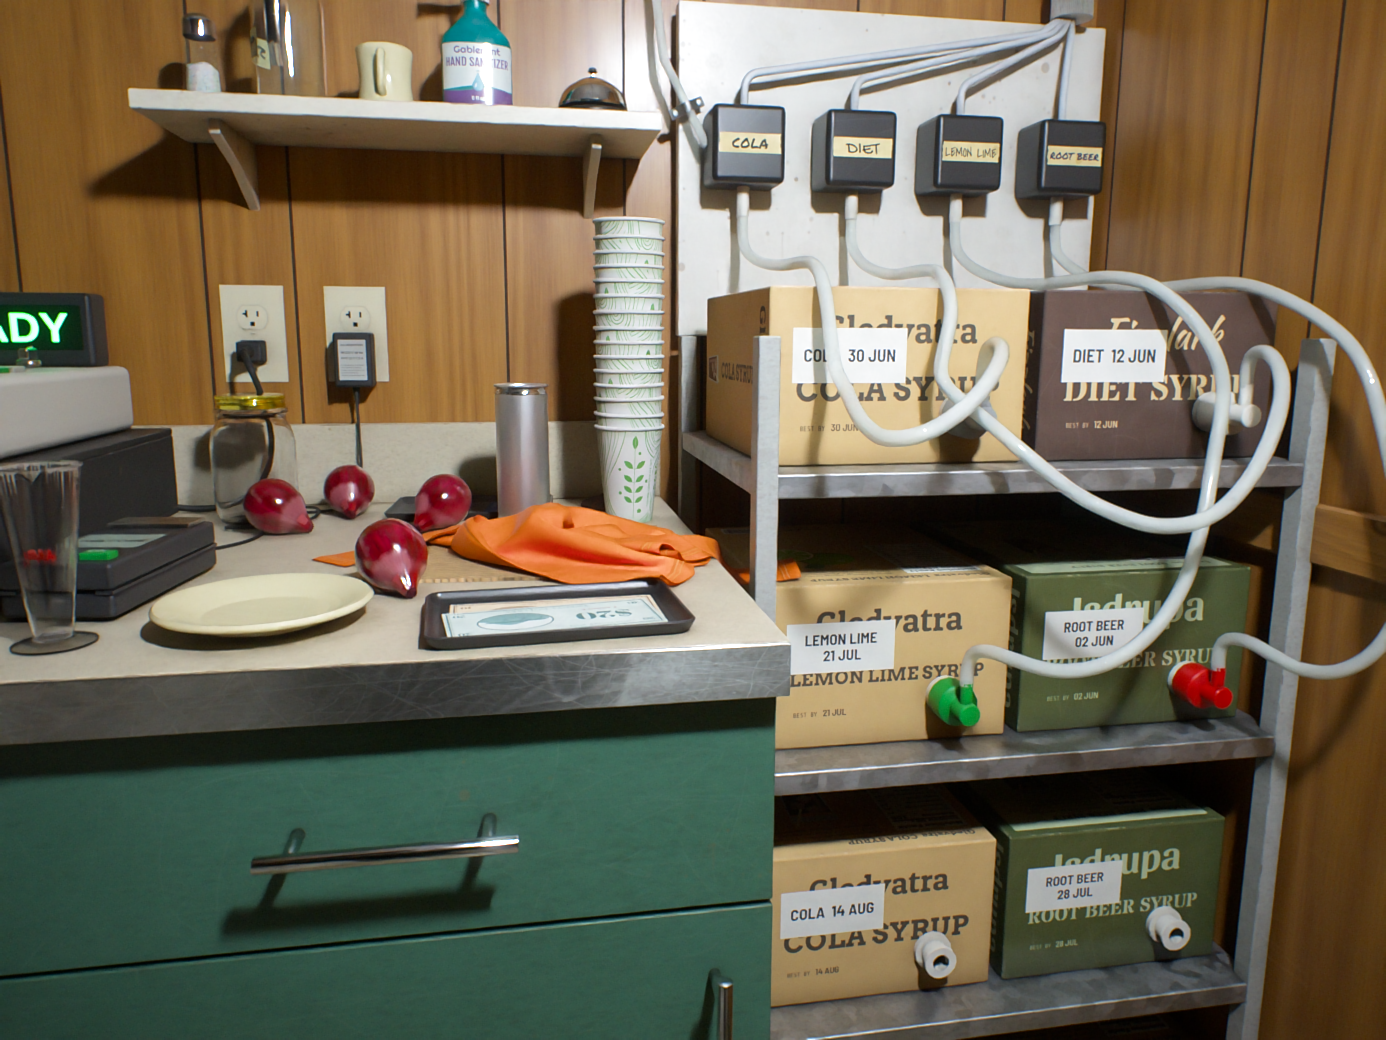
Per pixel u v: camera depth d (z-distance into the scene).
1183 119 1.147
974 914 1.022
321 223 1.182
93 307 0.993
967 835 1.019
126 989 0.658
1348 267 0.925
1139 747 0.965
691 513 1.255
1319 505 0.951
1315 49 0.957
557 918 0.706
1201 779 1.145
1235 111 1.064
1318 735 0.974
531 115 1.035
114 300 1.156
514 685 0.646
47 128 1.114
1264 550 1.039
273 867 0.618
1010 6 1.288
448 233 1.210
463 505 1.035
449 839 0.681
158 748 0.636
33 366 0.934
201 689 0.611
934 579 0.955
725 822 0.717
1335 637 0.951
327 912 0.674
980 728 0.986
